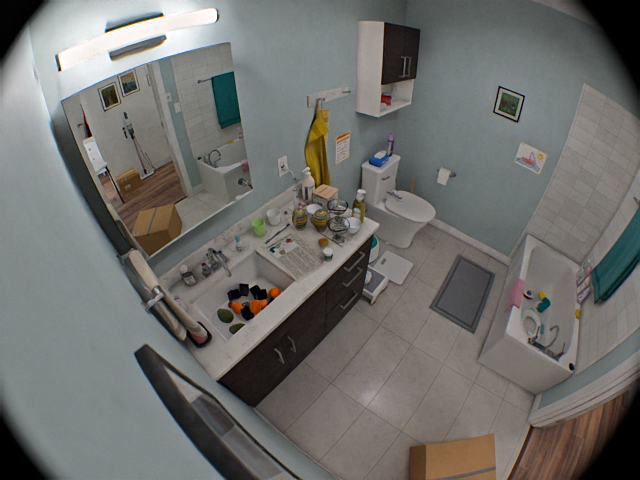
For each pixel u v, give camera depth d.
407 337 1.878
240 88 1.040
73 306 0.157
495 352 1.481
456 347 1.769
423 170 2.497
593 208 1.356
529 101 1.401
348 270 1.423
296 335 1.377
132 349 0.250
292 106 1.332
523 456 1.025
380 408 1.506
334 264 1.313
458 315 1.960
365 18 1.349
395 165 2.294
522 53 1.213
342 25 1.254
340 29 1.262
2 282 0.067
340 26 1.248
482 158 1.982
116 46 0.508
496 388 1.471
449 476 0.904
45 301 0.111
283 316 1.113
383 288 2.163
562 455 0.888
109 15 0.463
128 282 0.644
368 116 1.957
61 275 0.166
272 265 1.354
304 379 1.687
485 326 1.863
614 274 0.935
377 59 1.425
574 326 1.255
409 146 2.452
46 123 0.391
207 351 0.988
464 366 1.647
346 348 1.849
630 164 0.917
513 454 1.065
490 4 1.123
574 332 1.221
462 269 2.304
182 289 1.214
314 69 1.301
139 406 0.149
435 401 1.492
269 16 0.917
